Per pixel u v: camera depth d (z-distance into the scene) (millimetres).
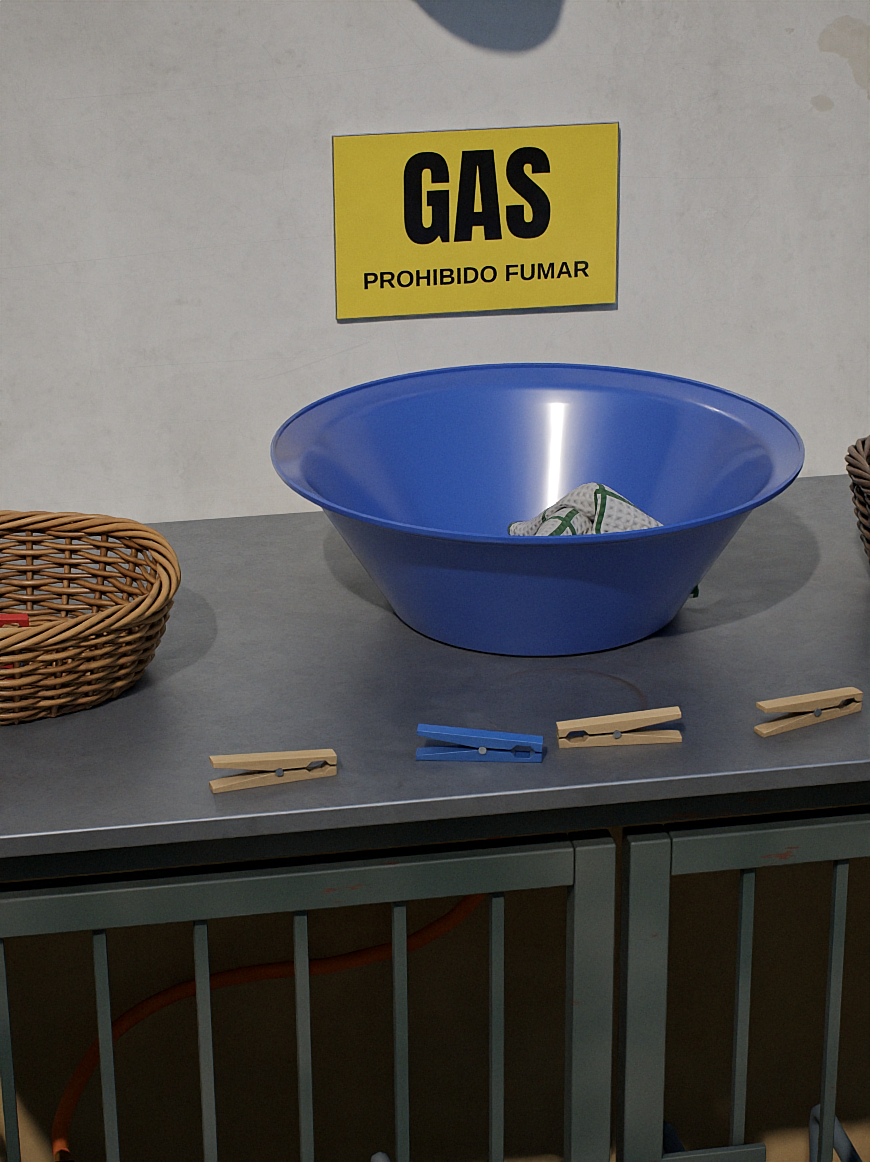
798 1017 2211
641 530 1621
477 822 1589
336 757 1569
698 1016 2193
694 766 1580
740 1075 1691
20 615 1735
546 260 1932
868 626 1768
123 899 1564
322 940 2104
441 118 1887
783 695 1670
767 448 1789
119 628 1632
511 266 1929
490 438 1904
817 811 1645
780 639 1750
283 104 1865
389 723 1638
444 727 1590
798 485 2015
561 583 1662
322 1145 2171
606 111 1908
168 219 1880
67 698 1639
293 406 1944
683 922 2158
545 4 1873
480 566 1655
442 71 1875
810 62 1924
